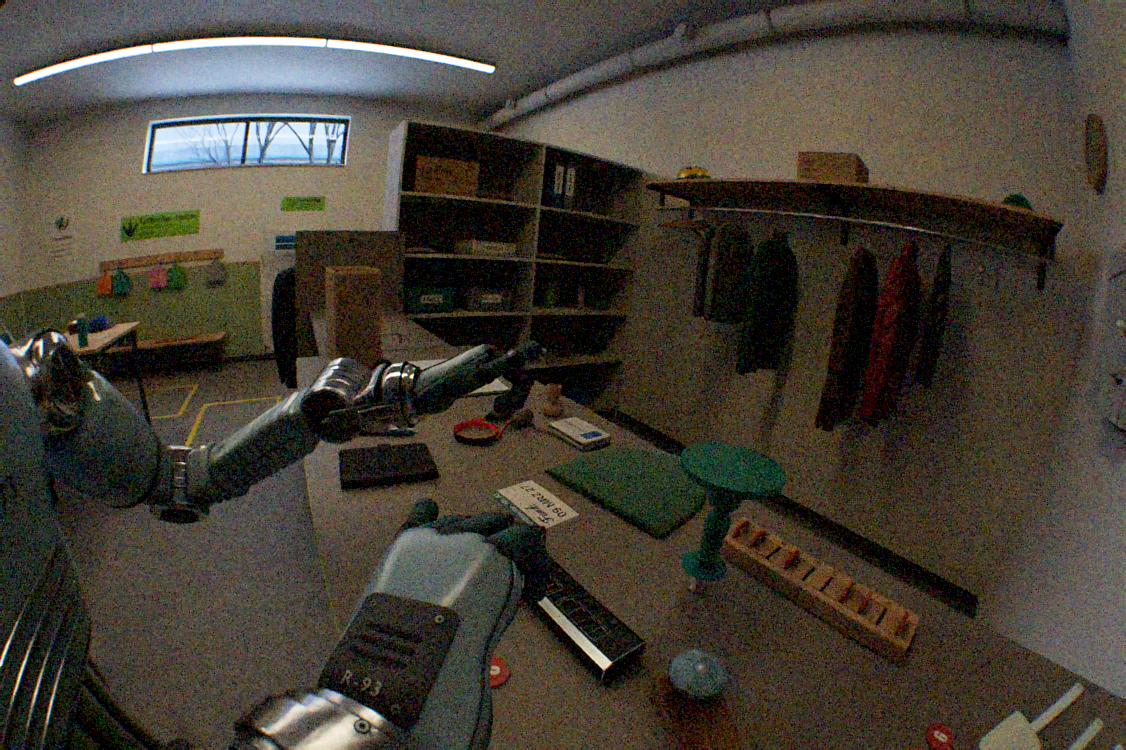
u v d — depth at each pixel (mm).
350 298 935
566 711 265
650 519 523
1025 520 963
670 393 2927
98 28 912
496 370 369
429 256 2223
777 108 1912
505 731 242
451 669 97
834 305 1878
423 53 2728
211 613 1067
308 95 3421
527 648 326
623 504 553
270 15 1751
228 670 880
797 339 2088
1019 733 113
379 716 74
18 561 90
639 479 624
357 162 4014
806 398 2071
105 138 2180
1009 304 1089
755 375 2342
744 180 1786
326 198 3961
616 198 3129
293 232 3873
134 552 1164
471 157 2521
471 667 101
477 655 105
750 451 395
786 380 2170
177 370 3413
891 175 1476
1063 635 311
